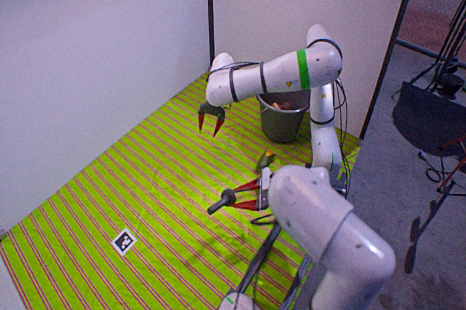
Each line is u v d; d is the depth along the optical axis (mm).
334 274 470
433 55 4555
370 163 2736
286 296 976
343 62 1457
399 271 1942
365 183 2555
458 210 2310
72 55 1164
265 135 1605
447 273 1912
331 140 1163
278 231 1166
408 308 1752
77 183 1363
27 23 956
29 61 1009
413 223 2231
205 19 1888
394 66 4237
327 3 1356
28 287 986
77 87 1244
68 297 970
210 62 2116
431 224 2216
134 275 1051
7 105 991
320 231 467
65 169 1332
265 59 1803
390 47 1229
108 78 1385
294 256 1119
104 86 1381
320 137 1196
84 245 1127
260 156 1513
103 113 1435
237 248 1146
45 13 999
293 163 1479
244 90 979
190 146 1561
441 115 3340
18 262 1054
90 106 1346
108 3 1226
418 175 2615
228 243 1162
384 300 1801
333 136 1187
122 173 1418
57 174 1298
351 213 487
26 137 1099
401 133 3069
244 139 1604
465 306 1751
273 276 1062
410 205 2364
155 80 1693
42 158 1198
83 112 1321
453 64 3744
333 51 871
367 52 1340
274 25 1633
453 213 2288
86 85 1284
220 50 2027
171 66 1772
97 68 1306
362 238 443
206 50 2027
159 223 1221
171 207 1282
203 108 1268
